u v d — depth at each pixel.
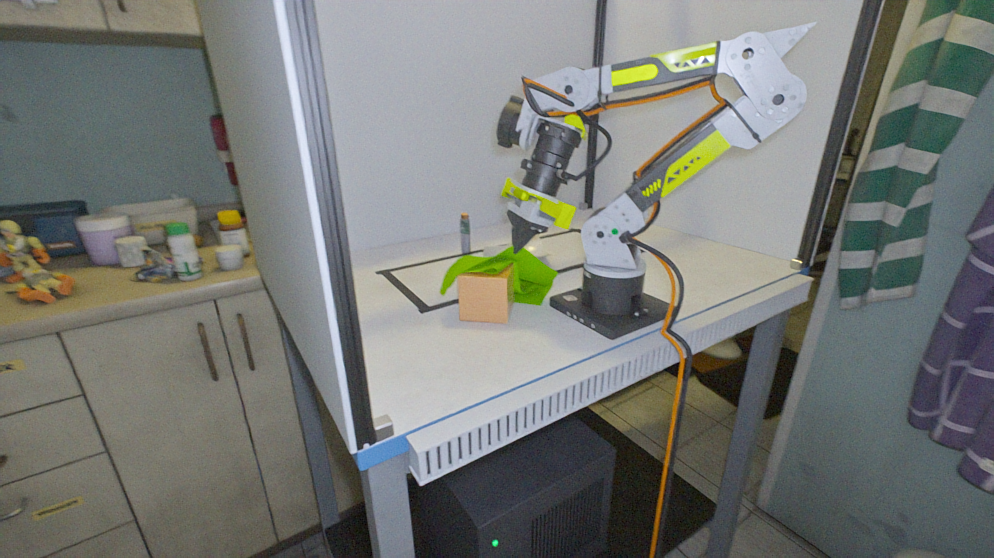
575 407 0.584
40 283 0.903
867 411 1.166
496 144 1.148
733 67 0.540
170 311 0.957
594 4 1.180
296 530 1.293
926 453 1.086
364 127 0.962
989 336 0.880
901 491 1.146
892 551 1.194
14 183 1.190
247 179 0.717
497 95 1.108
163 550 1.103
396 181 1.036
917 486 1.116
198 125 1.358
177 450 1.050
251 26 0.398
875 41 3.231
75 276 1.014
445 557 1.025
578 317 0.703
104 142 1.258
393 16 0.927
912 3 0.940
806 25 0.507
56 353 0.876
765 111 0.544
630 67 0.580
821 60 0.825
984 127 0.897
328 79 0.897
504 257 0.739
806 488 1.340
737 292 0.801
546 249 1.030
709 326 0.711
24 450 0.896
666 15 1.050
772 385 2.058
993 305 0.919
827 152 0.830
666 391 2.049
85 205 1.185
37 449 0.907
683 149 0.591
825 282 1.177
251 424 1.126
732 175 1.001
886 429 1.141
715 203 1.047
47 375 0.879
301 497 1.269
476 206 1.173
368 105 0.953
